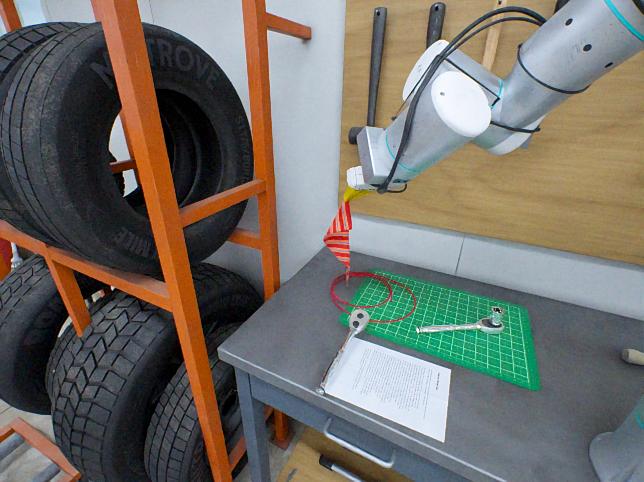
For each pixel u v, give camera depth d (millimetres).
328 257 1106
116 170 1040
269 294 1044
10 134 541
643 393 619
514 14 693
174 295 674
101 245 625
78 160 561
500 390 623
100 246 625
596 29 356
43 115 516
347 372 659
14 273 1156
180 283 659
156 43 655
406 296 898
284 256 1329
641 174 698
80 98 548
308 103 1015
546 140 753
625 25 341
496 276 952
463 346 725
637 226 737
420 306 857
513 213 846
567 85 408
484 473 490
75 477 1174
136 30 476
